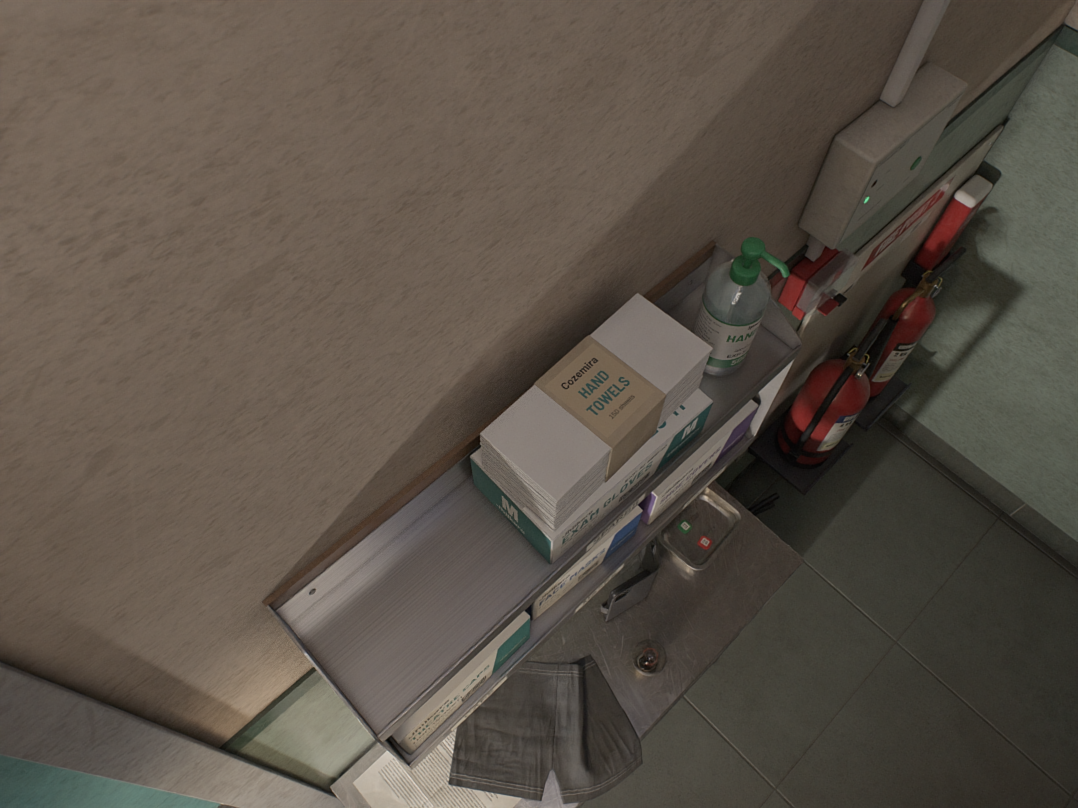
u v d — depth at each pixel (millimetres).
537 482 742
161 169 387
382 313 595
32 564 504
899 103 1084
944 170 1681
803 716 2232
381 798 1354
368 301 573
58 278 386
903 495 2561
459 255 617
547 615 1067
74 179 360
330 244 506
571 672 1446
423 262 590
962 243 2063
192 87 371
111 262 401
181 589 647
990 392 2291
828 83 923
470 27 470
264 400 562
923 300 1903
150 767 790
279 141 426
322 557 784
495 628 808
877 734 2213
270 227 461
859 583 2419
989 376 2259
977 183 1849
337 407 635
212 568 659
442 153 525
